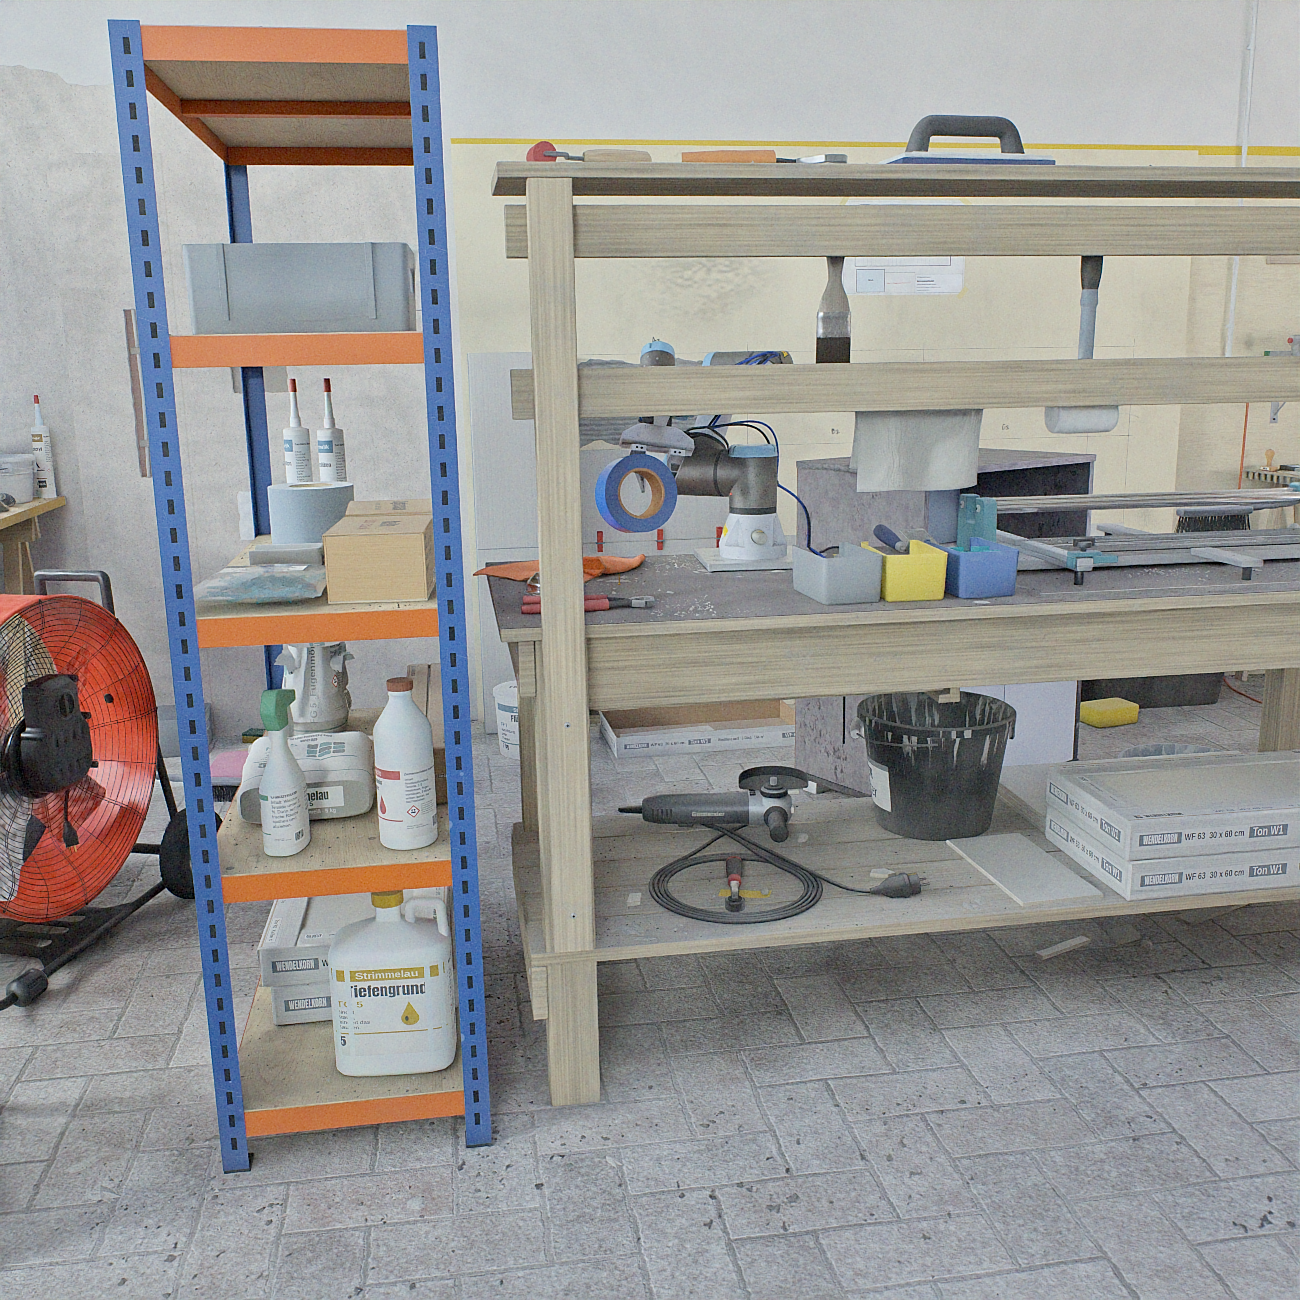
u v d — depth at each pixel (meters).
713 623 1.938
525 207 1.767
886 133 4.165
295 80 1.886
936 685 2.063
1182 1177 1.888
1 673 2.423
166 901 2.927
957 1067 2.192
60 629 2.797
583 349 4.131
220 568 4.109
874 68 4.116
